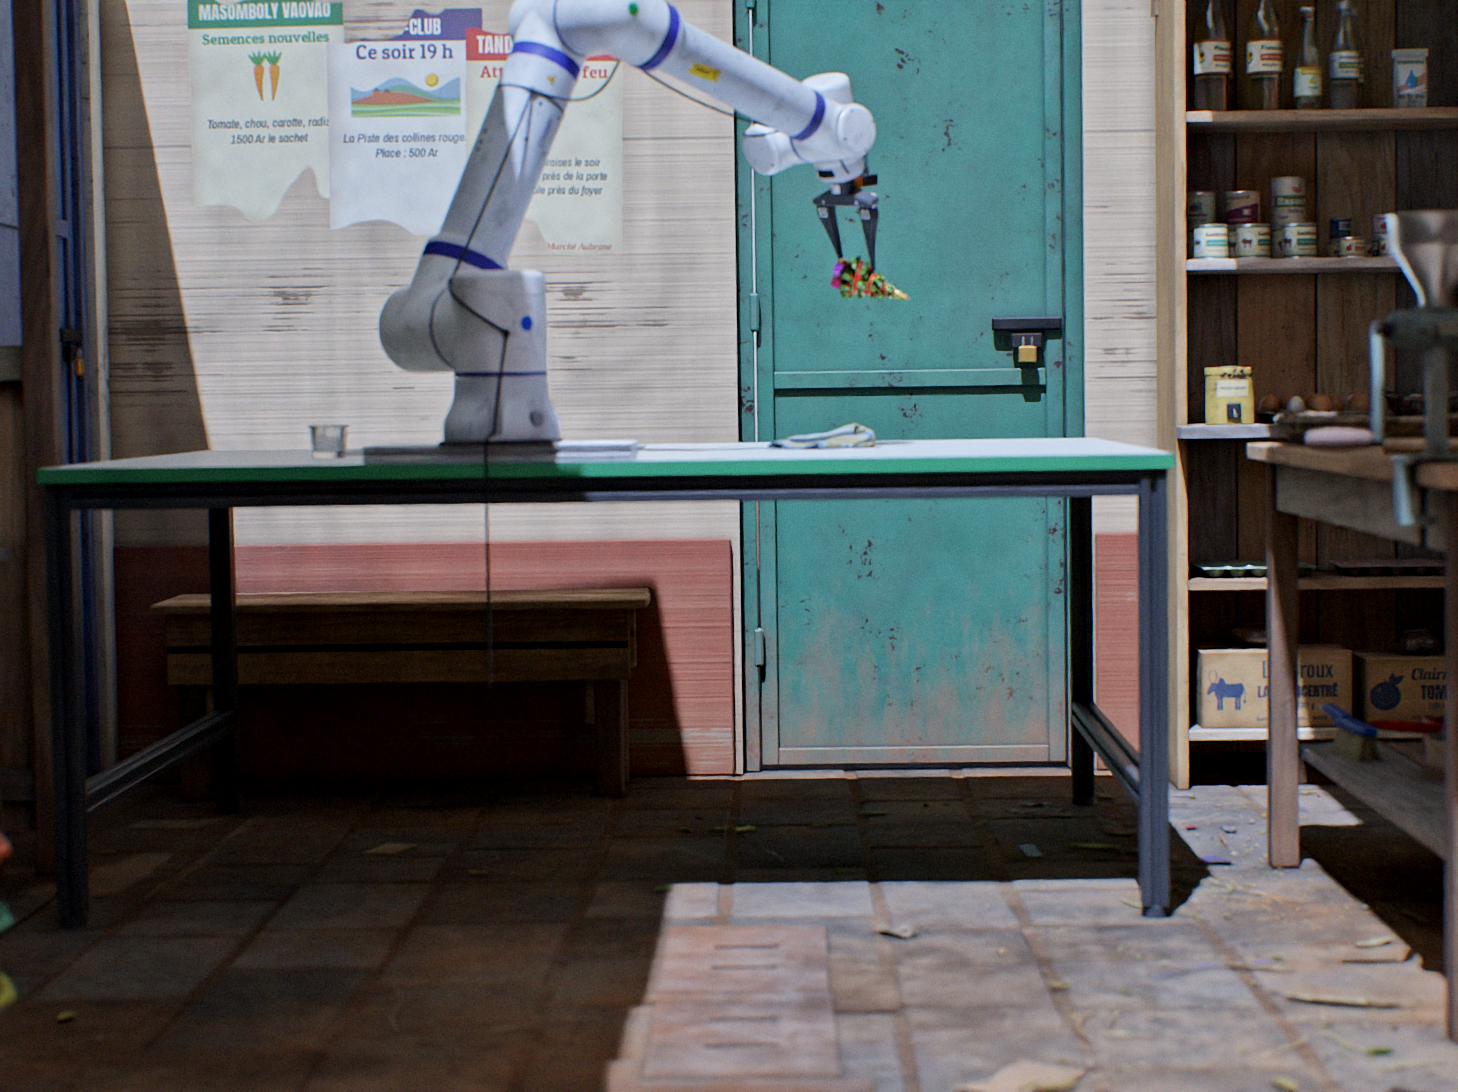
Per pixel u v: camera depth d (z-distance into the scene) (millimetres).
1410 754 4909
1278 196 6102
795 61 6310
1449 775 3691
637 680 6320
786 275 6339
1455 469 3607
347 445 6319
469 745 6335
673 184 6272
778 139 5194
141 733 6346
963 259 6330
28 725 5156
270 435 6321
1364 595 6269
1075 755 5802
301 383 6312
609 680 6019
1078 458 4525
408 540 6330
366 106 6270
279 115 6274
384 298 6298
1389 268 6015
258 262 6298
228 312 6306
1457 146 6206
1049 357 6328
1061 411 6335
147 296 6307
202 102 6275
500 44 6257
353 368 6308
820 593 6381
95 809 4720
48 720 5096
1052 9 6282
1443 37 6192
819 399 6355
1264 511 6261
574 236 6279
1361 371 6239
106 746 6299
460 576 6312
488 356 4560
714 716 6322
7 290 5693
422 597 6106
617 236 6278
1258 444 4996
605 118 6262
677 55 4853
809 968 4205
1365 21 6193
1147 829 4568
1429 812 4254
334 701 6334
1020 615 6376
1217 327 6238
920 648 6385
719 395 6298
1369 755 4825
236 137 6279
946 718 6393
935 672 6388
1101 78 6242
